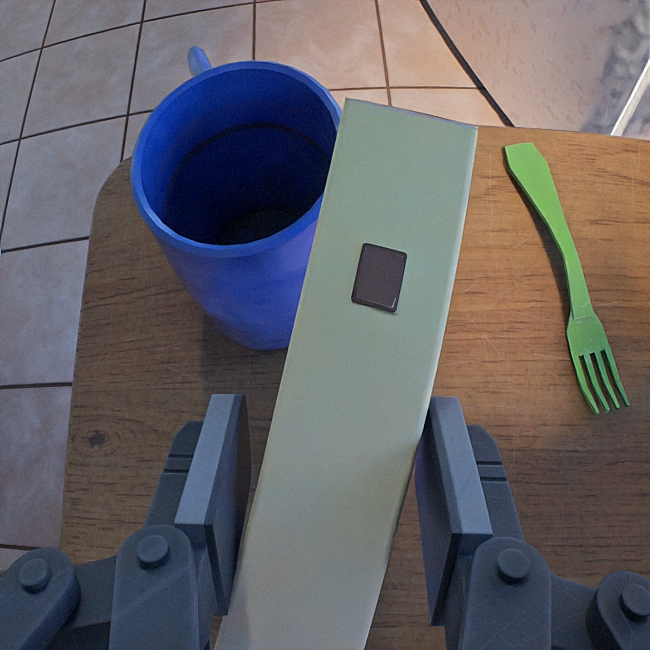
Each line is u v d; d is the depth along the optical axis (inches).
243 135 8.85
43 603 3.07
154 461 10.74
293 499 4.02
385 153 3.92
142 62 49.76
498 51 34.91
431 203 3.82
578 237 9.44
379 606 9.34
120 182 12.07
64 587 3.14
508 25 32.01
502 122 40.11
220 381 10.69
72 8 54.09
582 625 2.65
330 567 3.93
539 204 9.40
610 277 9.17
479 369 9.56
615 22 22.79
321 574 3.94
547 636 2.45
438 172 3.81
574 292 9.01
